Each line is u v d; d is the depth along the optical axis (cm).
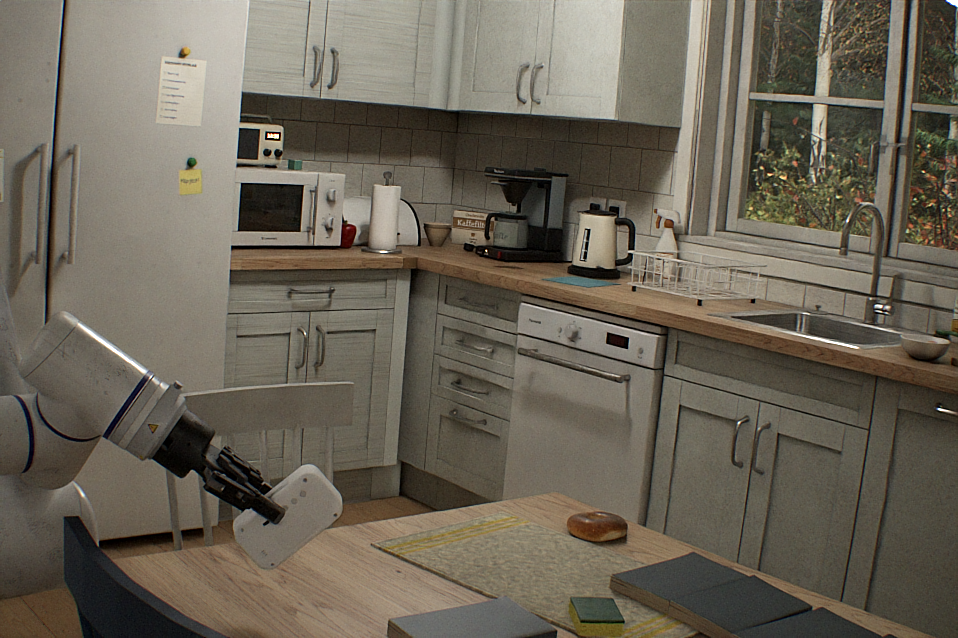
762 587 163.4
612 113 388.3
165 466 143.7
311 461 412.2
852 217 327.4
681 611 154.5
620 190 432.7
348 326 413.2
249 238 403.8
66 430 143.0
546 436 375.2
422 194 498.6
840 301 360.4
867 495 287.5
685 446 335.7
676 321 331.3
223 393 206.4
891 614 282.1
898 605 280.6
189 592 152.4
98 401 139.1
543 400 376.0
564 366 359.8
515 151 476.5
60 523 159.0
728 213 412.3
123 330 352.4
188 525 376.3
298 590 157.1
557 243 442.3
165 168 352.7
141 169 347.9
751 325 321.1
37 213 325.2
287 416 216.0
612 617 149.2
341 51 424.8
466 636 142.0
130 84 341.2
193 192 359.8
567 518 197.9
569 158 452.8
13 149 322.2
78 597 128.9
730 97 405.9
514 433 387.0
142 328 356.3
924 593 274.8
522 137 473.3
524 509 201.1
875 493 285.6
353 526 185.2
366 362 421.2
